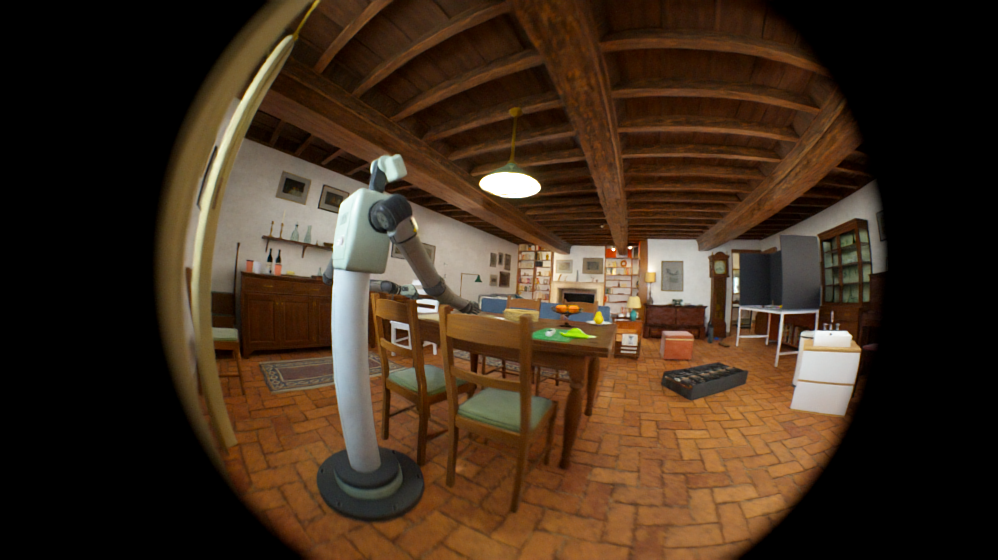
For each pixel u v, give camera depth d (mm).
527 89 1568
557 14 653
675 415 1509
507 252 7665
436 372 1378
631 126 1693
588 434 1406
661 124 1582
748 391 1582
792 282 1949
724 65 874
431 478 876
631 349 3315
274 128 1616
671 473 854
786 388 1333
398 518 558
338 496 524
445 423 1463
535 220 4788
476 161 2770
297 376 1508
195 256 409
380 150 1794
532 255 8345
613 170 1947
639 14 768
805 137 906
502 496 815
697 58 924
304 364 1803
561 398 2044
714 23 611
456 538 523
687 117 1483
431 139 2112
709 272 4857
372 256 784
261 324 1589
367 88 1324
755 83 867
